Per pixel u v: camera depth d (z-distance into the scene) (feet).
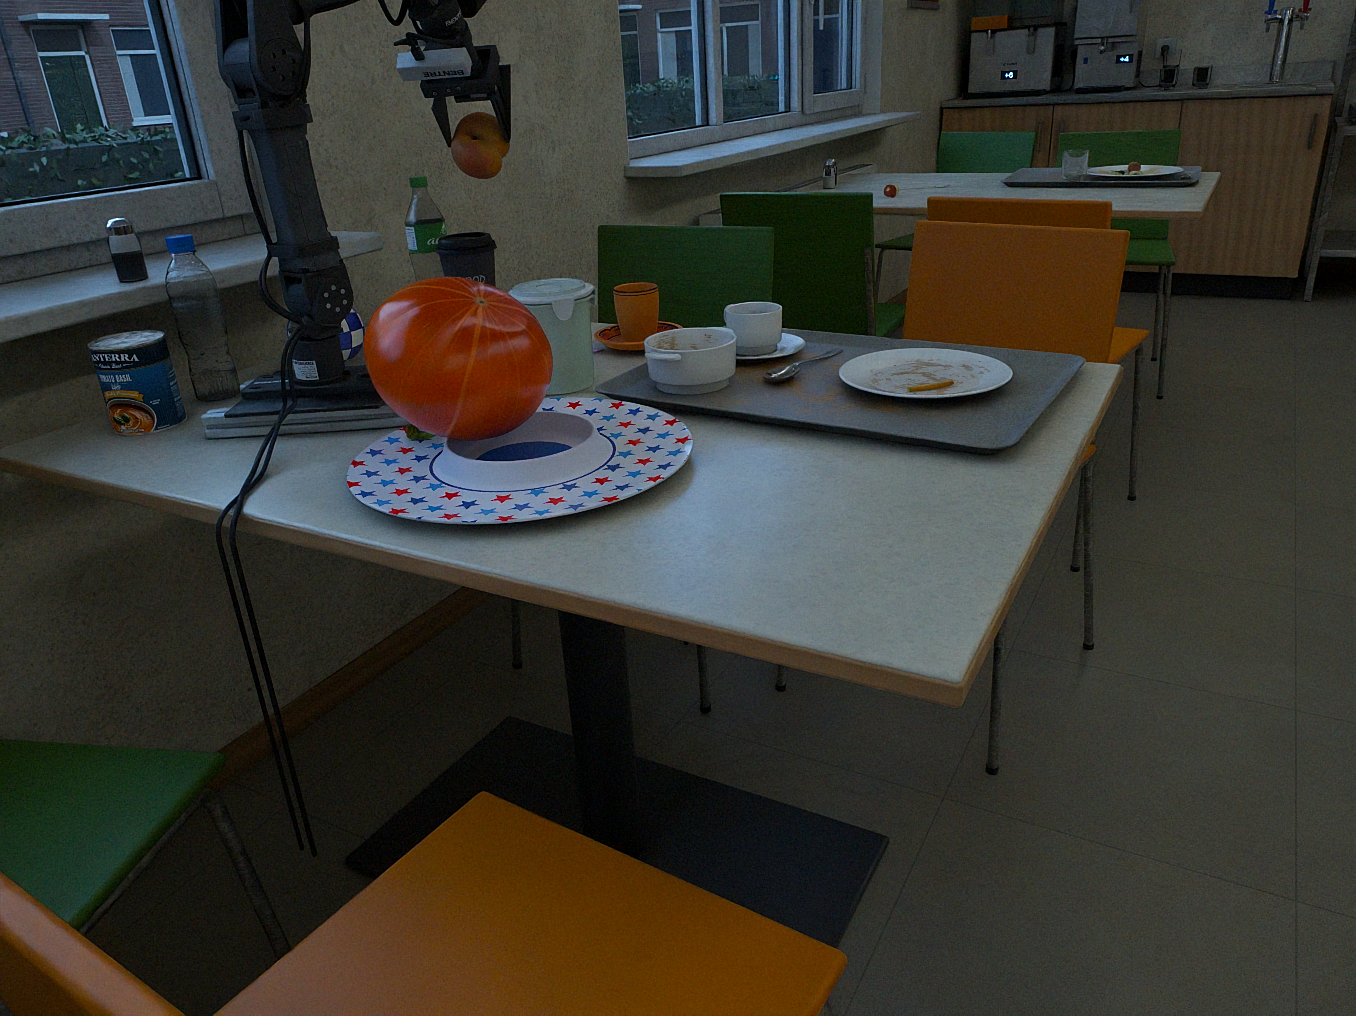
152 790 3.432
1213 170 14.454
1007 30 15.825
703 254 6.607
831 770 5.635
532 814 3.213
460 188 6.780
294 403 3.846
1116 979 4.276
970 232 6.072
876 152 13.799
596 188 8.157
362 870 5.086
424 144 6.430
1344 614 6.818
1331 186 13.972
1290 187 14.078
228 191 5.454
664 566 2.763
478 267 5.226
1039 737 5.797
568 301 4.116
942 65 15.818
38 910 1.322
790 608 2.512
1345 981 4.203
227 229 5.564
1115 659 6.482
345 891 5.000
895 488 3.166
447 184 6.666
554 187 7.674
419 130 6.373
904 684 2.252
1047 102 15.114
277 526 3.219
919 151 15.474
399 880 2.978
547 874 2.965
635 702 6.349
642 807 5.356
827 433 3.665
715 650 6.858
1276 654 6.429
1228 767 5.467
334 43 5.704
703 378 4.076
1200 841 4.978
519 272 7.465
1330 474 8.959
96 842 3.207
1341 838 4.943
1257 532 8.006
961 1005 4.203
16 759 3.640
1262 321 13.790
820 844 5.028
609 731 4.639
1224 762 5.507
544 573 2.766
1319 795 5.228
